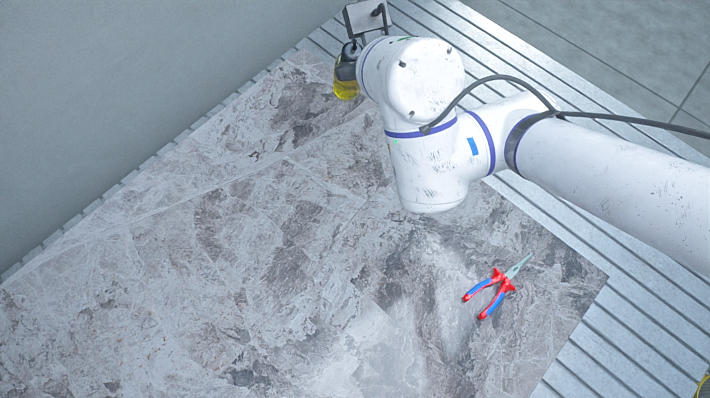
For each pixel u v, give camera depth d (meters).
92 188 1.294
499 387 0.885
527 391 0.882
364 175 1.088
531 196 1.070
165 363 0.896
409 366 0.900
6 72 0.893
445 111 0.518
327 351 0.911
